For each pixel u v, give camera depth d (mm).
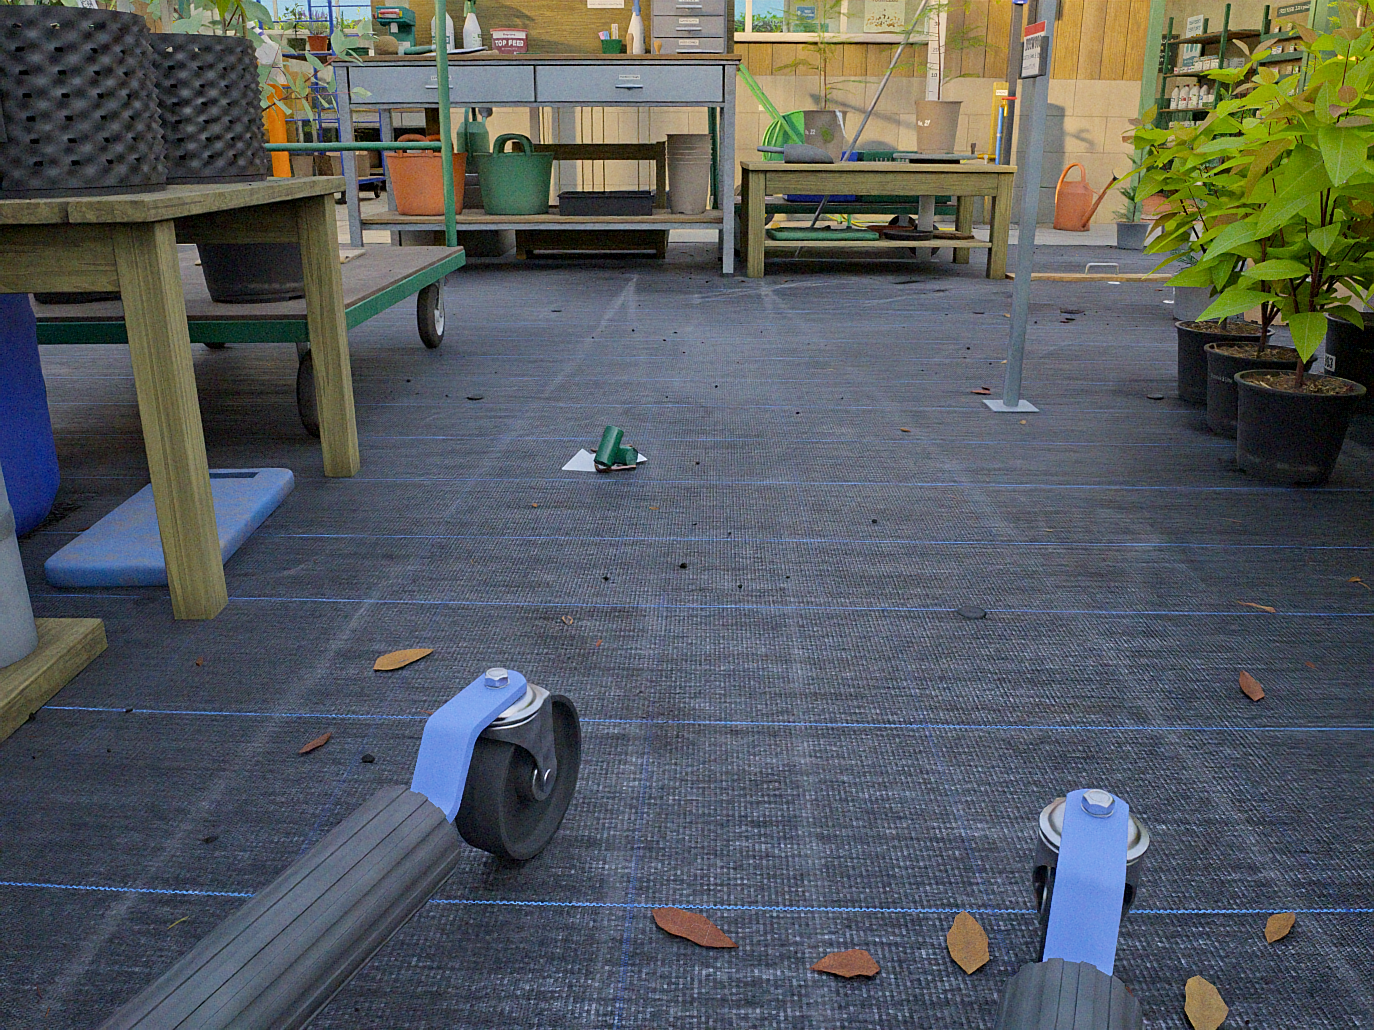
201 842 800
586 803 853
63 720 969
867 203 4726
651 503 1557
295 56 8796
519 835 782
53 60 1017
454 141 6867
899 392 2246
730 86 3885
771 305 3416
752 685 1040
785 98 6792
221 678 1049
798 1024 637
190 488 1123
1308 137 1637
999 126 6576
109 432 1936
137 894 743
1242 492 1615
